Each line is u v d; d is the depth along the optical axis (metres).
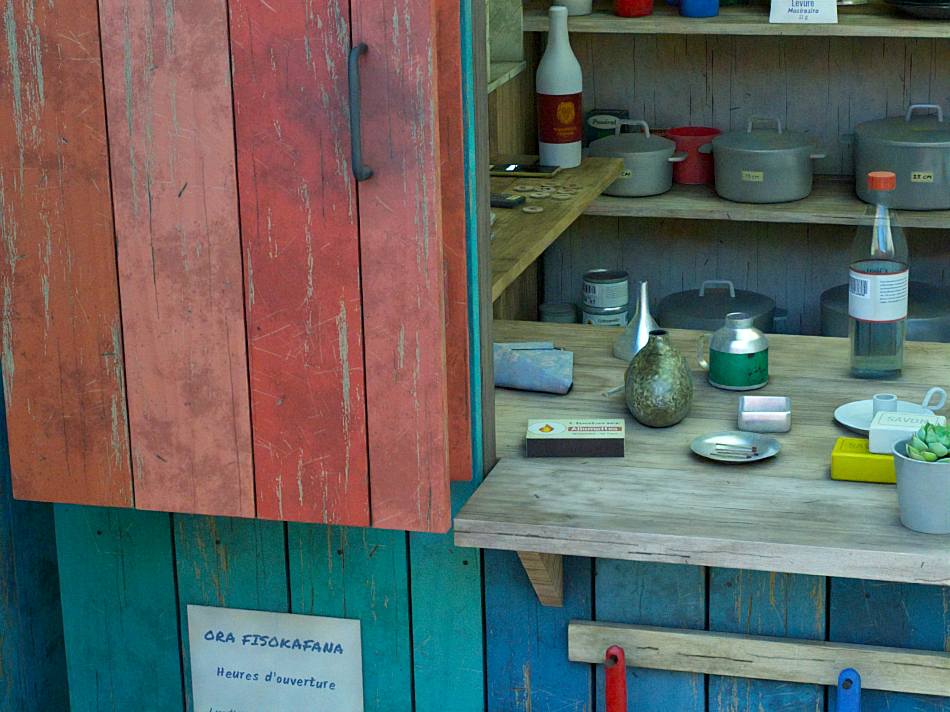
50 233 2.283
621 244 4.497
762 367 2.715
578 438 2.488
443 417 2.226
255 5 2.151
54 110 2.242
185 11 2.173
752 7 4.161
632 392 2.582
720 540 2.251
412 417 2.232
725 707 2.437
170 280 2.261
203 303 2.258
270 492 2.299
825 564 2.228
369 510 2.276
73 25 2.210
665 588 2.415
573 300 4.559
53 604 3.045
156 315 2.276
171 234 2.246
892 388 2.709
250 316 2.248
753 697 2.425
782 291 4.435
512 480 2.430
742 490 2.383
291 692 2.576
